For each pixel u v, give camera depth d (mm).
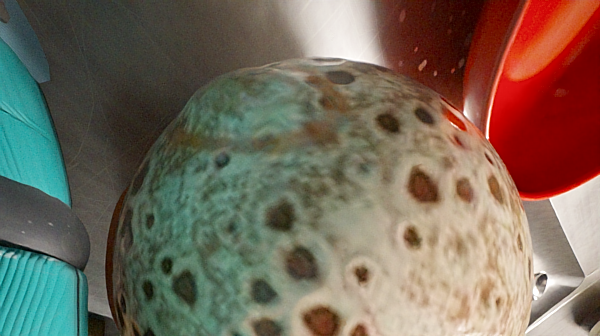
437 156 74
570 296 370
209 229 70
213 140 74
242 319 69
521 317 90
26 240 61
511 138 183
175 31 127
